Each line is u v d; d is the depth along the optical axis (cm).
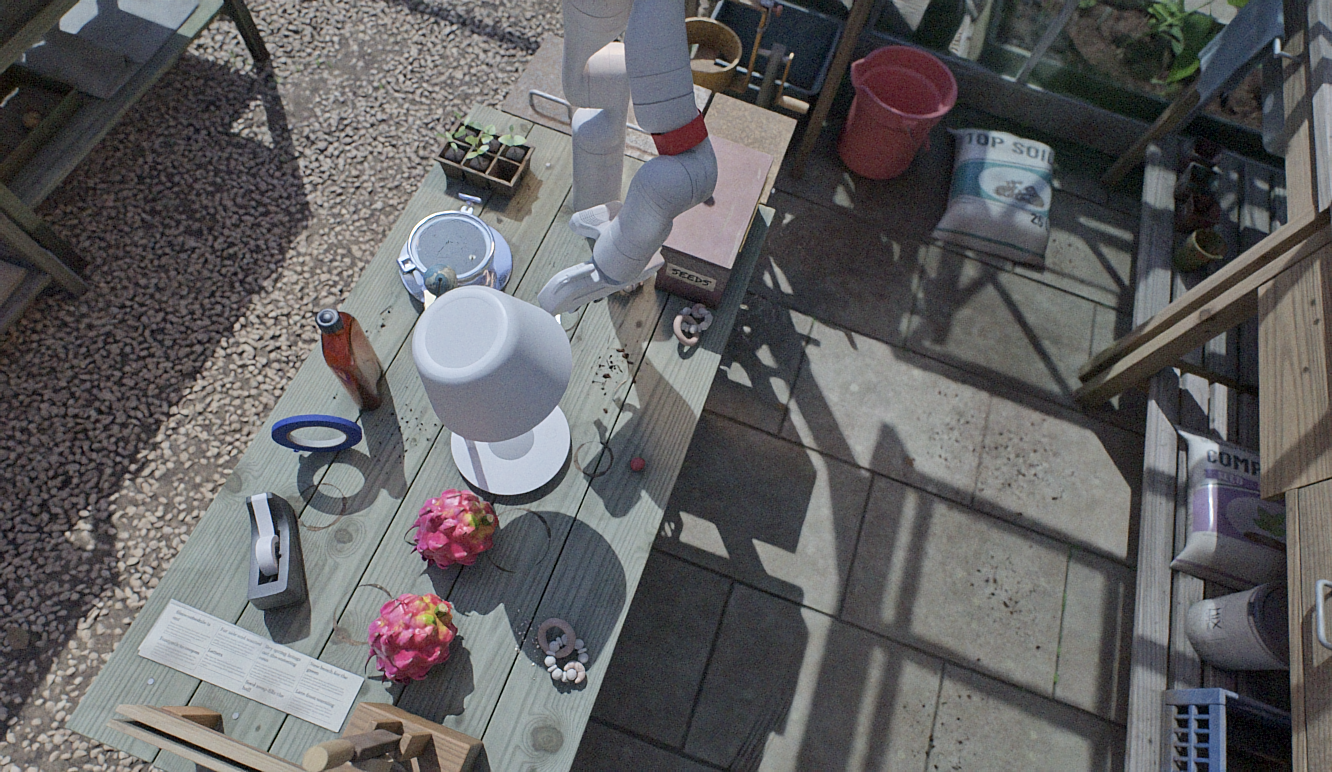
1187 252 205.7
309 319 200.3
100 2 211.1
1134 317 203.9
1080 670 183.3
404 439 109.7
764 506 192.1
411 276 118.2
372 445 108.8
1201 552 167.9
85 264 198.0
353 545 102.6
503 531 105.7
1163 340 183.4
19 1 158.7
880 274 227.2
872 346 216.2
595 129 111.2
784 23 234.5
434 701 95.5
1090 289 234.2
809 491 195.2
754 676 174.2
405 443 109.5
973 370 216.4
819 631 180.2
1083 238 242.8
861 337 217.1
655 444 113.9
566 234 128.3
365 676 95.9
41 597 164.6
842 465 199.4
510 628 100.3
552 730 95.7
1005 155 237.7
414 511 105.5
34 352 187.9
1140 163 259.4
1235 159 232.8
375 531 103.7
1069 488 204.1
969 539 194.5
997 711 177.0
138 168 214.2
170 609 96.3
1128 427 214.5
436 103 236.8
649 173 76.7
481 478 106.9
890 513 195.1
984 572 191.2
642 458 111.3
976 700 177.5
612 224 88.8
